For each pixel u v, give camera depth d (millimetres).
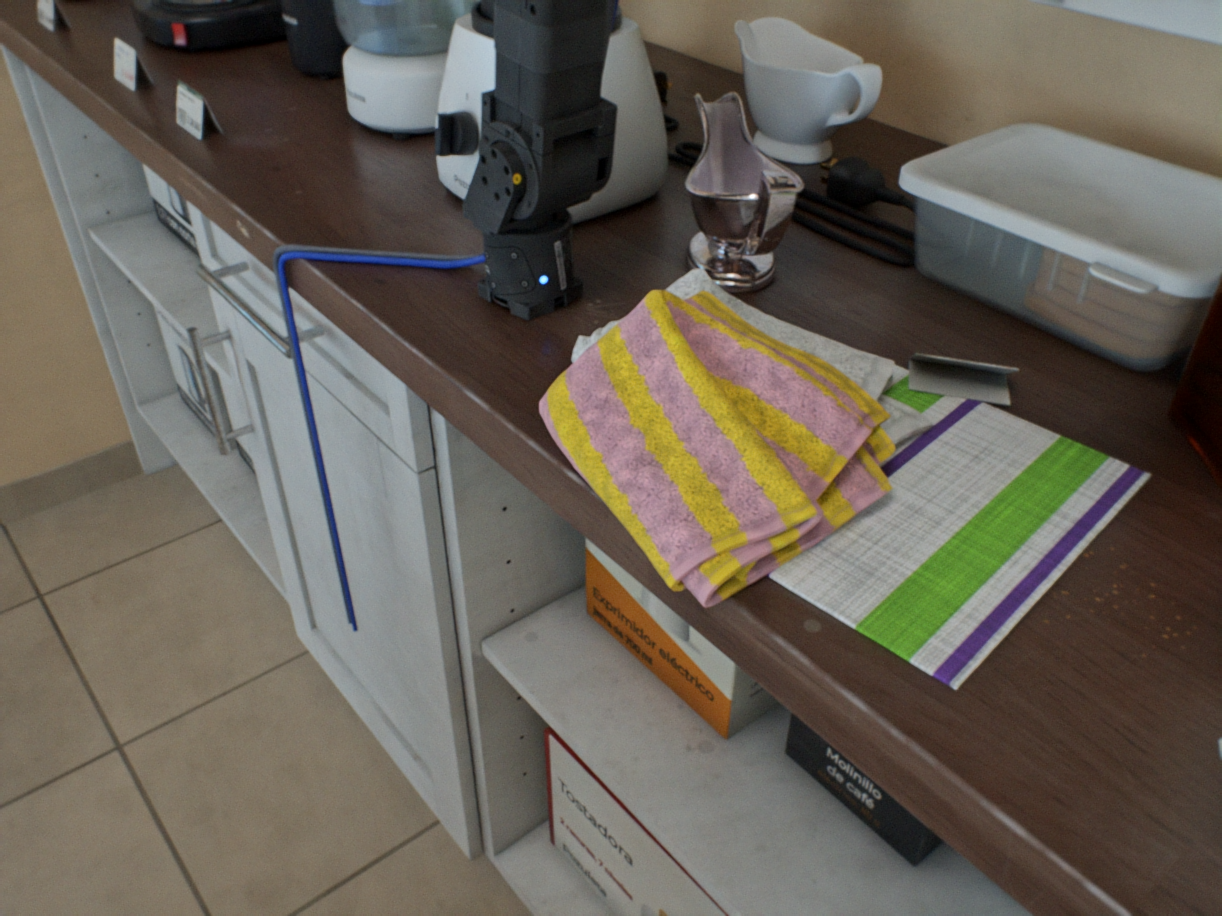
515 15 590
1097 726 441
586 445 556
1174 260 620
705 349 577
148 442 2014
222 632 1717
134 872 1375
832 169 855
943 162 741
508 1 590
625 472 532
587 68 616
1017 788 417
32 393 1852
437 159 868
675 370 560
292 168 927
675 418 547
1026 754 430
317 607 1376
